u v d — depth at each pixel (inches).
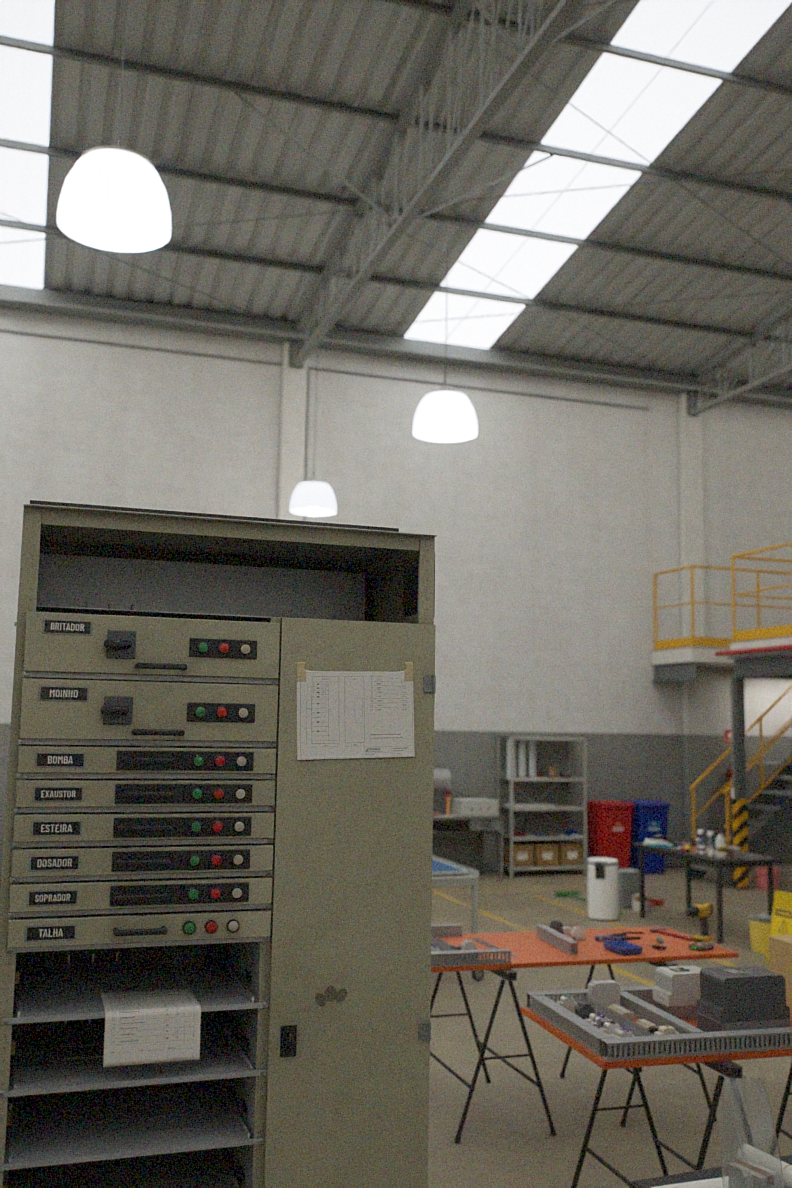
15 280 519.13
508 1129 209.51
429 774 107.18
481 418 602.46
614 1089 233.82
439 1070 244.53
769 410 664.32
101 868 96.66
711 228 493.32
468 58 386.42
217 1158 109.26
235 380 560.62
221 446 554.58
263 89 396.68
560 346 599.17
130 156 218.29
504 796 582.64
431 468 589.79
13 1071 98.33
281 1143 98.95
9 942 93.66
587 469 620.05
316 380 537.22
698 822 611.36
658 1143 179.45
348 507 572.50
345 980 102.38
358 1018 102.38
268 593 124.14
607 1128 210.97
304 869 102.29
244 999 101.41
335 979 102.10
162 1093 110.48
